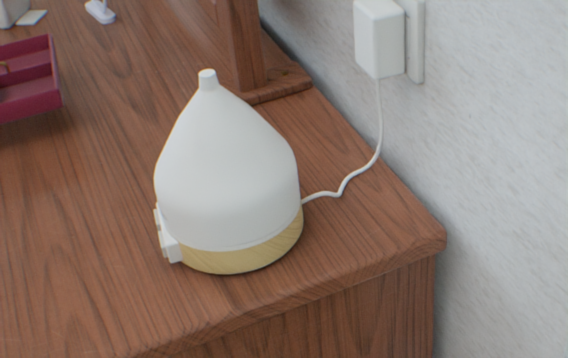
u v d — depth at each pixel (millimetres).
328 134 765
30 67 769
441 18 576
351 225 664
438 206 699
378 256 637
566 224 523
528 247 580
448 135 634
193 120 560
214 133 559
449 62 589
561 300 563
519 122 532
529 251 581
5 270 623
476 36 541
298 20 863
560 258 545
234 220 578
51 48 794
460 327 750
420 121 672
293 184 610
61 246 645
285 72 824
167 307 593
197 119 559
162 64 876
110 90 835
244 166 570
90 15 982
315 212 676
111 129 777
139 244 647
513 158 555
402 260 651
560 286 558
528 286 601
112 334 572
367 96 759
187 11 980
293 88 815
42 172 725
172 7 991
